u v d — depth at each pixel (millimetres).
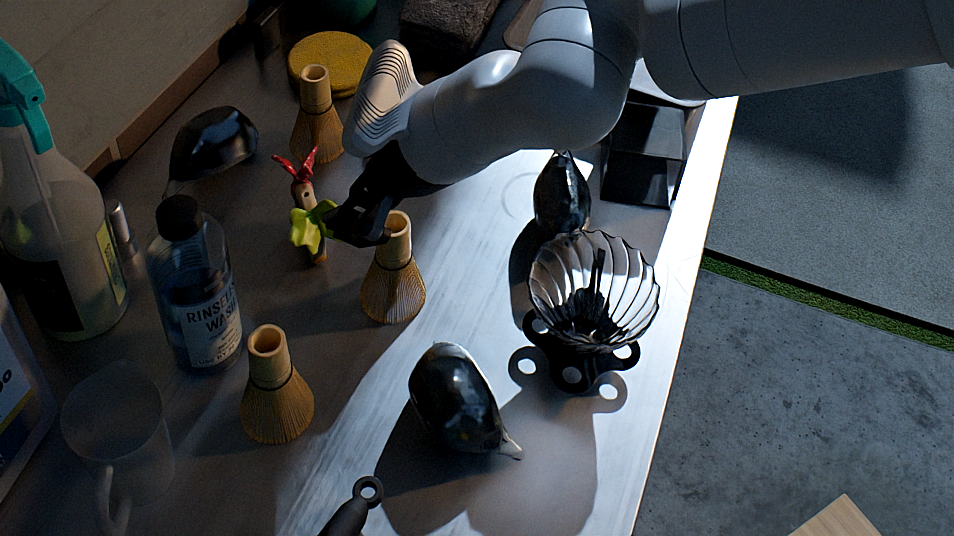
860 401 1734
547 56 519
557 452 747
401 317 834
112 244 769
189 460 712
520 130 553
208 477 702
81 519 660
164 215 672
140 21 926
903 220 2101
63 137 853
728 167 2187
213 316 722
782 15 436
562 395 788
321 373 784
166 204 680
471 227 922
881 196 2156
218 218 904
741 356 1795
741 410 1702
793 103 2391
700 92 484
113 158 934
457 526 692
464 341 820
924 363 1810
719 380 1749
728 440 1653
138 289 832
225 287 721
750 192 2130
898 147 2293
